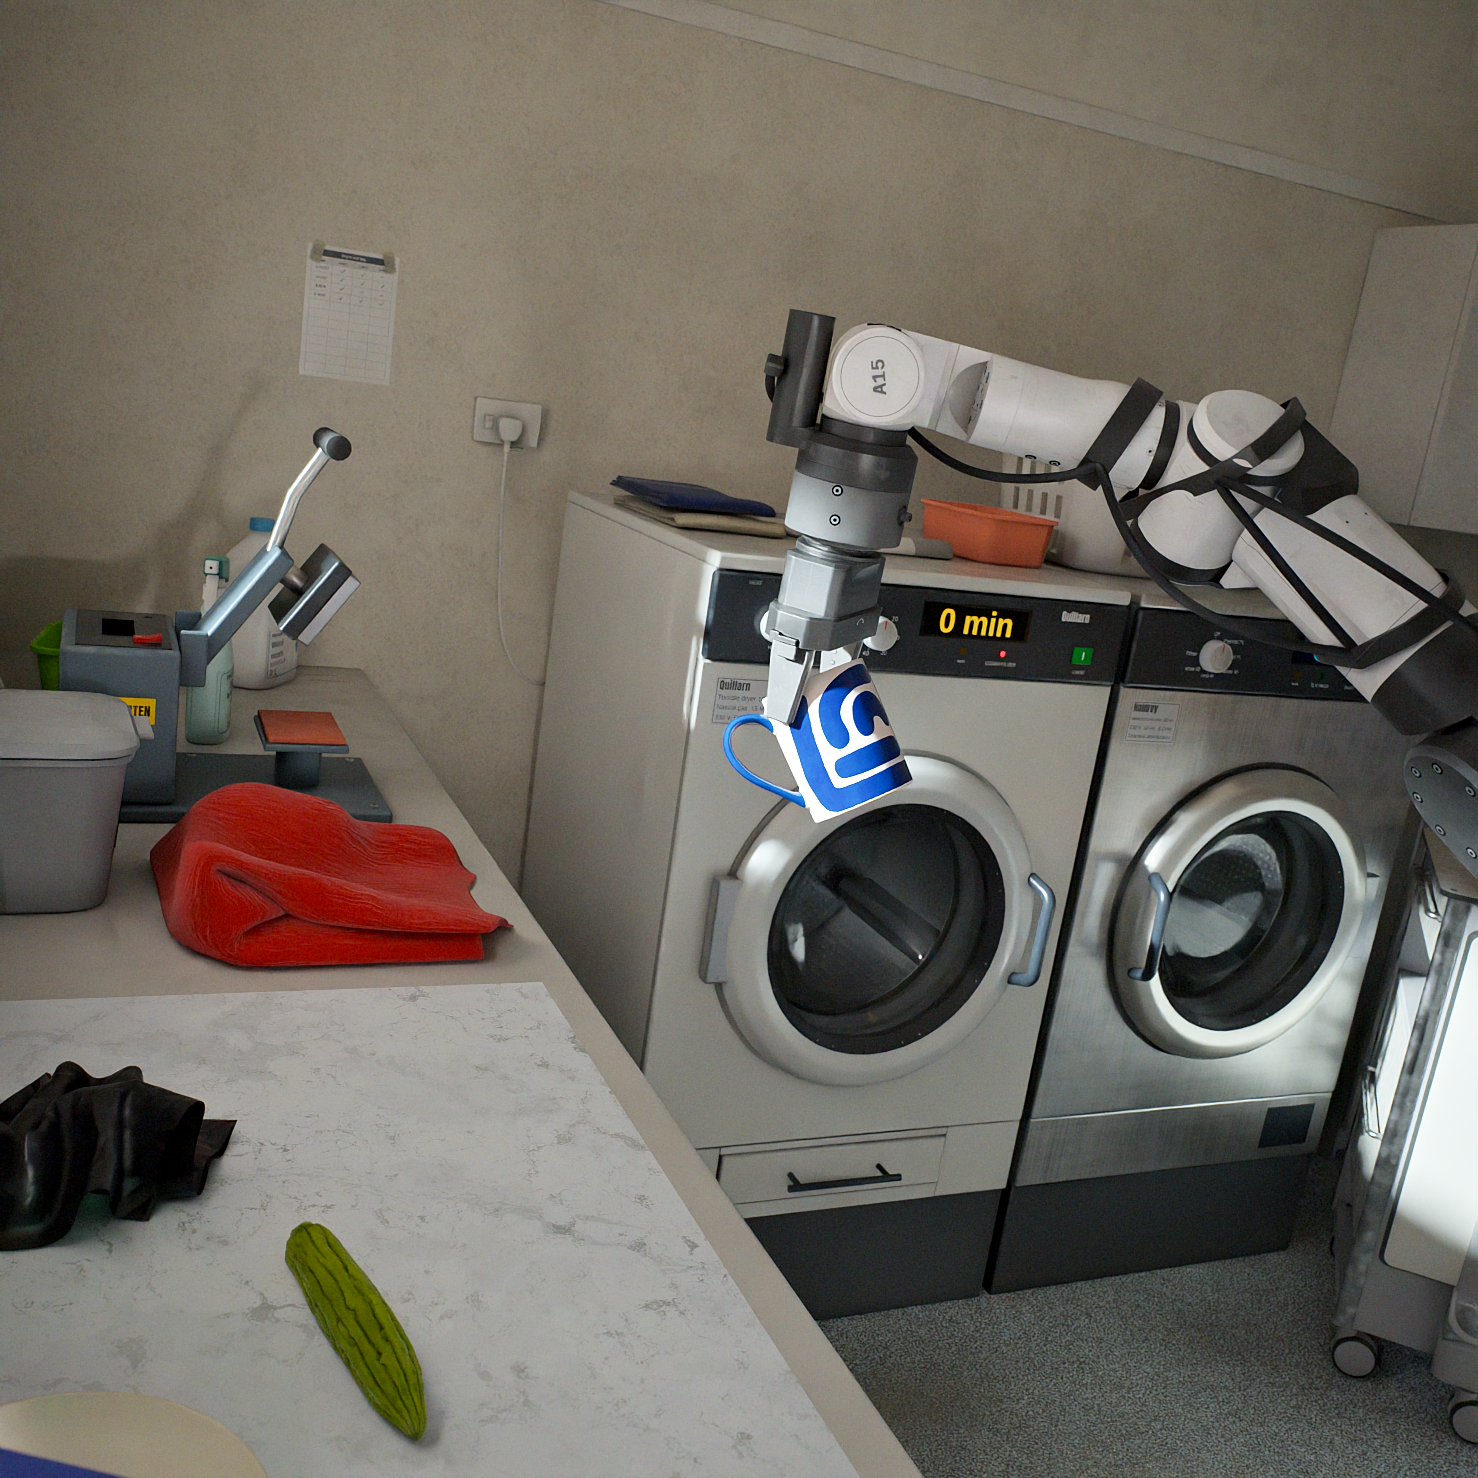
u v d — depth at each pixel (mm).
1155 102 2887
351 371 2426
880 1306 2446
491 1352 860
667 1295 939
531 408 2539
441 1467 766
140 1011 1209
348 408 2441
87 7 2141
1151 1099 2554
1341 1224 2731
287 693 2319
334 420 2437
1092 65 2810
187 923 1306
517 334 2518
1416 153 3176
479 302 2478
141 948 1329
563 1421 813
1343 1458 2255
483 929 1395
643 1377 858
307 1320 864
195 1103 962
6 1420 732
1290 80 2997
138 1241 913
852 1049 2217
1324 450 1002
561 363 2562
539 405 2543
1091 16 2782
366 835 1589
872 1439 836
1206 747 2380
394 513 2518
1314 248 3137
